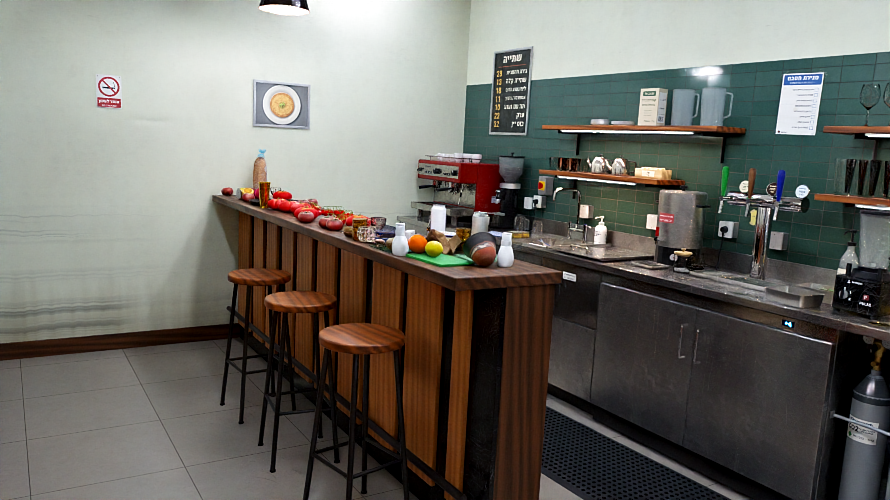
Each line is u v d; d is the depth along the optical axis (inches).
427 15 223.83
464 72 234.18
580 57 188.76
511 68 214.05
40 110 172.91
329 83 210.38
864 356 115.00
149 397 157.18
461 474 105.70
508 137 216.88
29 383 161.86
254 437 139.20
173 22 185.48
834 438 114.04
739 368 123.38
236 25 193.91
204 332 201.75
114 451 130.01
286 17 200.70
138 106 184.21
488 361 99.47
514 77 212.96
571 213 193.96
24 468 121.82
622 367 147.02
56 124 175.14
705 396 129.65
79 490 115.41
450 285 92.44
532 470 104.39
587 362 156.71
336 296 144.33
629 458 137.45
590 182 187.24
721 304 126.67
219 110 195.04
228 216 200.84
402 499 117.98
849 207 130.02
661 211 151.35
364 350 100.71
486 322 99.54
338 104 212.88
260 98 200.25
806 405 113.19
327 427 145.88
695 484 128.46
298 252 160.44
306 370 150.09
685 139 160.69
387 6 216.26
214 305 202.68
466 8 230.82
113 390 160.25
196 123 192.40
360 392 135.16
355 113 216.20
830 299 119.36
